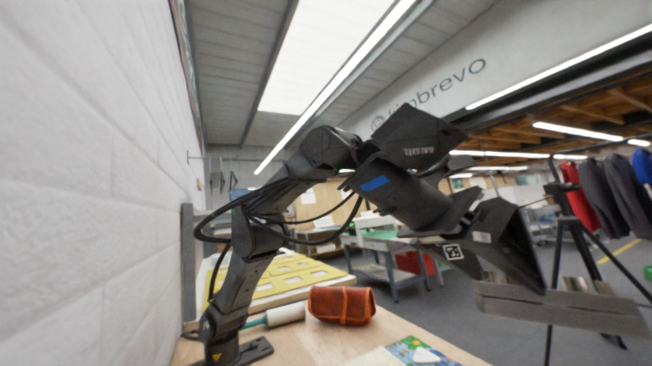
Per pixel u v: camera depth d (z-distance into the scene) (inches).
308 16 103.63
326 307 22.56
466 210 7.79
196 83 110.50
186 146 39.85
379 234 106.21
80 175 7.41
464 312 74.79
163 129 20.85
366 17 107.41
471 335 62.22
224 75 140.03
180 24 36.91
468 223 7.62
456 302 82.38
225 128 221.24
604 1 77.62
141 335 12.26
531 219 282.48
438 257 10.28
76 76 7.41
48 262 5.78
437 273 99.61
